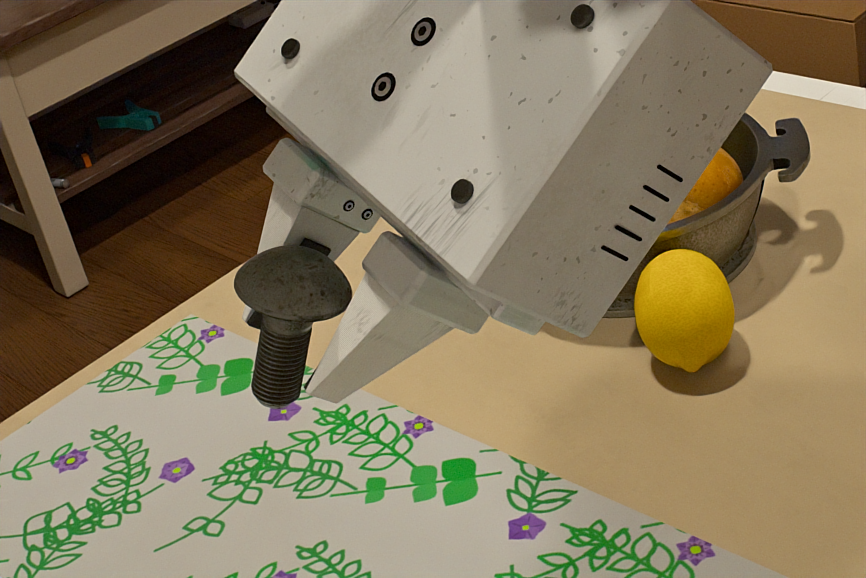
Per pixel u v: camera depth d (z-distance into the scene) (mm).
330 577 749
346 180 427
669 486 765
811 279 900
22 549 812
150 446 872
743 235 915
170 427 885
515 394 856
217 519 804
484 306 380
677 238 869
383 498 794
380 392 882
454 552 748
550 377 864
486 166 374
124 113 2719
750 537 723
